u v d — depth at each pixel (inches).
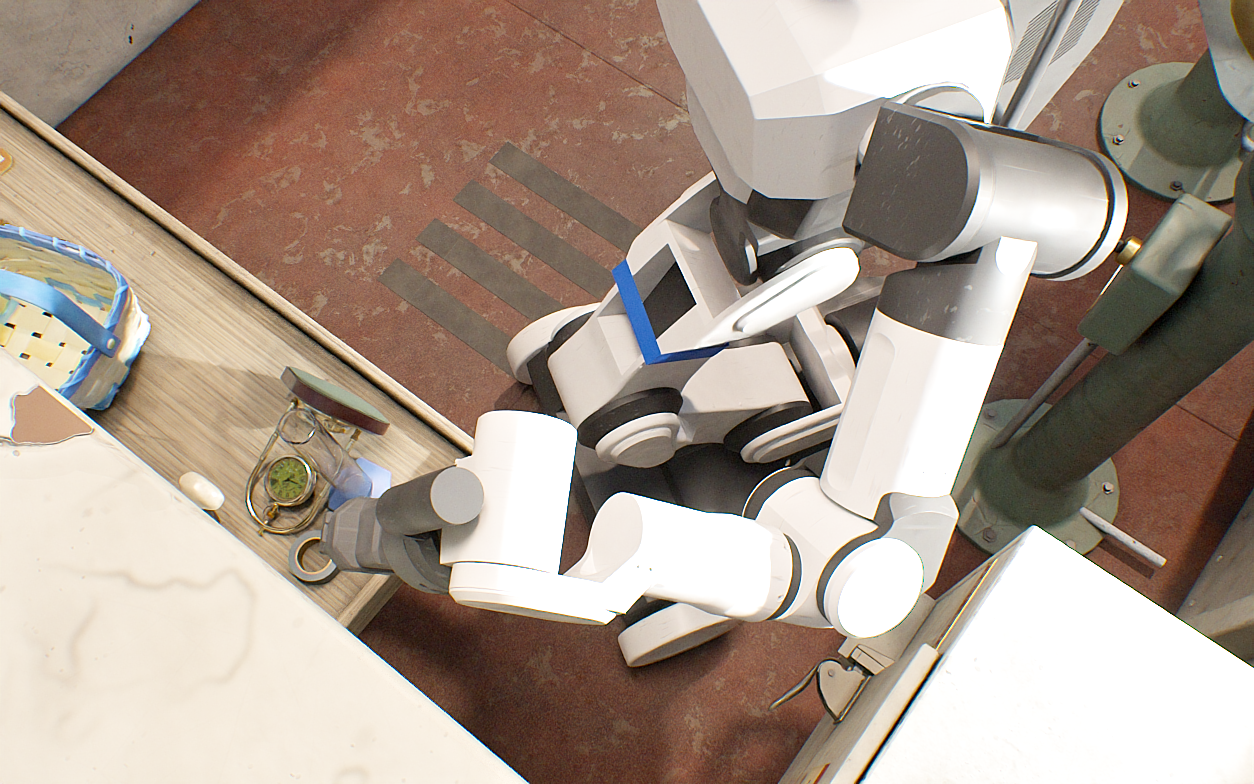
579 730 71.20
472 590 26.26
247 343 45.12
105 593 11.47
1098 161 30.52
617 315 53.64
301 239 85.63
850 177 33.48
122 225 47.43
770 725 70.86
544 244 84.62
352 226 85.89
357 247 85.18
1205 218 48.17
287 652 11.16
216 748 10.85
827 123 30.97
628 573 28.00
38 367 44.88
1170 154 83.18
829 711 40.92
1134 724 31.00
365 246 85.18
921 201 28.89
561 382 55.50
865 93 30.56
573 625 73.69
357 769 10.72
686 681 72.07
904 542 30.93
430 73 91.05
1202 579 72.27
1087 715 31.12
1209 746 30.72
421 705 10.93
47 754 10.90
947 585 73.75
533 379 72.90
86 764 10.85
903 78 30.67
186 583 11.47
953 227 27.94
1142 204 83.88
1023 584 32.52
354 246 85.22
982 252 28.87
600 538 30.08
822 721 48.17
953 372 29.85
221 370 44.71
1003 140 28.93
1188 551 74.04
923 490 30.98
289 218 86.37
